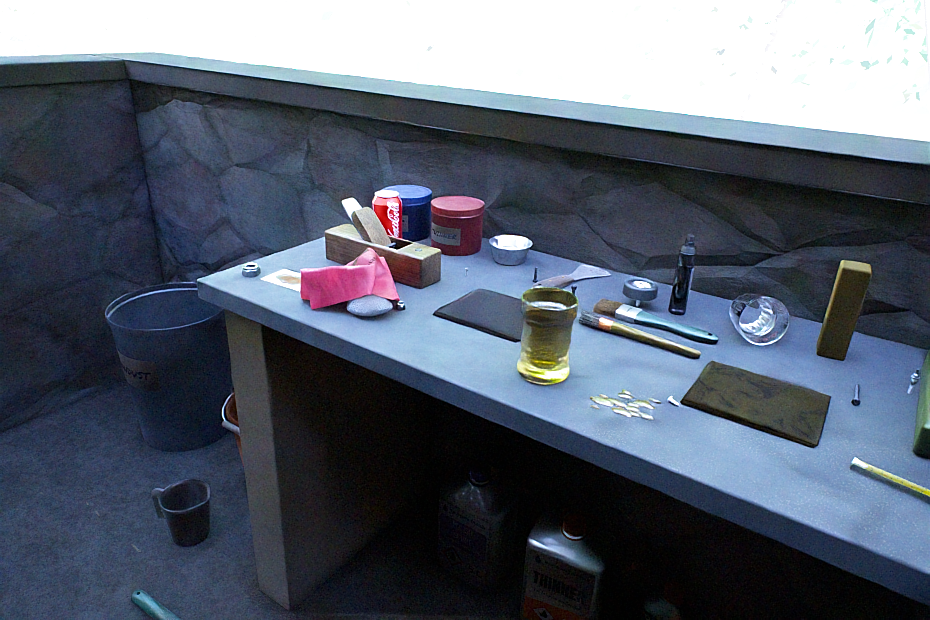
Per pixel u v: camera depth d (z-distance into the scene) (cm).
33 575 157.4
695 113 275.9
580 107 142.0
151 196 226.5
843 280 97.1
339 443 148.4
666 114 136.6
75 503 179.9
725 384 92.6
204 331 188.5
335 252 131.1
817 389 93.4
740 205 116.4
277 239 194.1
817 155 105.7
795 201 111.0
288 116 175.6
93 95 203.1
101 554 163.9
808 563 130.2
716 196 118.2
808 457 78.8
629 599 156.9
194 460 198.2
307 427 137.8
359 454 156.0
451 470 182.6
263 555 148.6
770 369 98.2
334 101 161.6
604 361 98.7
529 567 142.1
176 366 187.4
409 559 165.7
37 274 203.5
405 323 108.1
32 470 191.6
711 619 148.0
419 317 110.3
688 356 101.1
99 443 204.1
